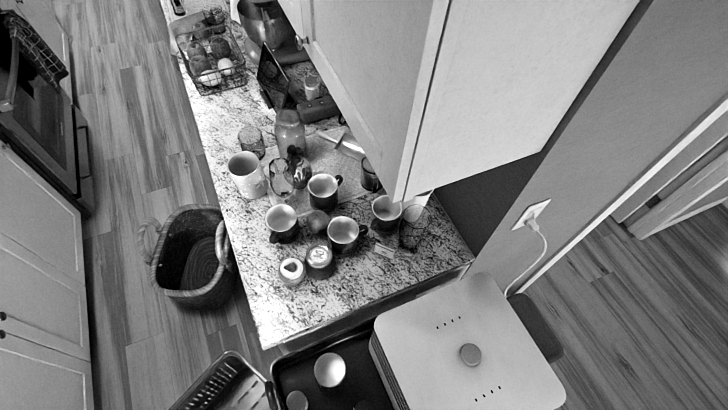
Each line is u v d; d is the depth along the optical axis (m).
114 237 2.123
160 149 2.466
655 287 2.093
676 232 2.287
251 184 1.140
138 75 2.827
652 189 2.024
